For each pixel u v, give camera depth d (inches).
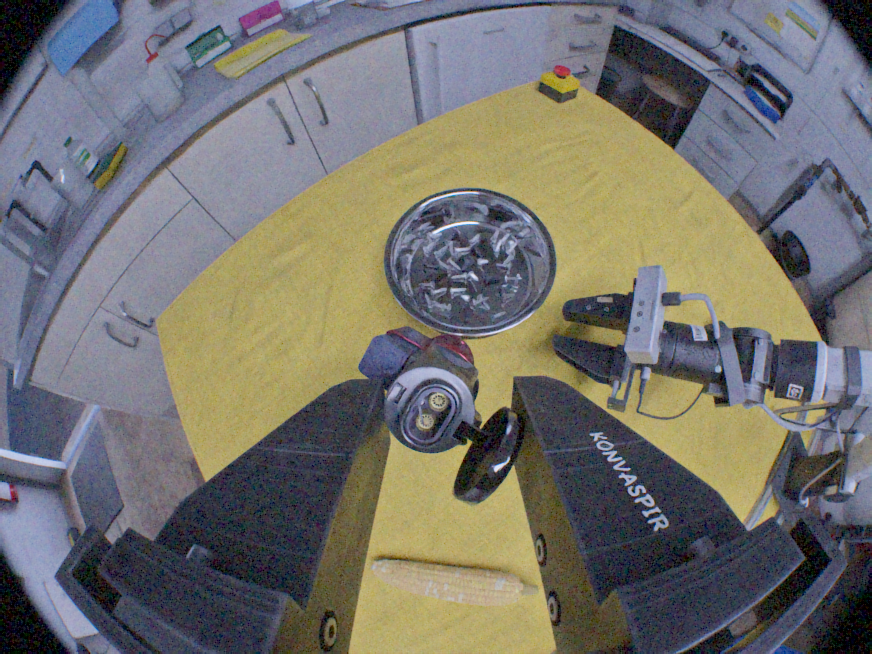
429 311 16.04
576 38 32.07
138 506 36.10
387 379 4.38
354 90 24.20
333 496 1.97
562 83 20.93
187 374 16.27
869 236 17.48
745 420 13.27
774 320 15.16
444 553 12.66
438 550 12.73
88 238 13.25
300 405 15.41
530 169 19.86
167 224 20.68
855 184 16.52
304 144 25.81
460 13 22.29
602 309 12.63
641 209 18.50
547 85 22.13
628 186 19.22
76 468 37.17
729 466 12.51
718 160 37.07
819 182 27.26
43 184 12.24
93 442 40.16
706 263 16.94
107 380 23.79
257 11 18.96
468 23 22.82
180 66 20.31
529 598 11.48
